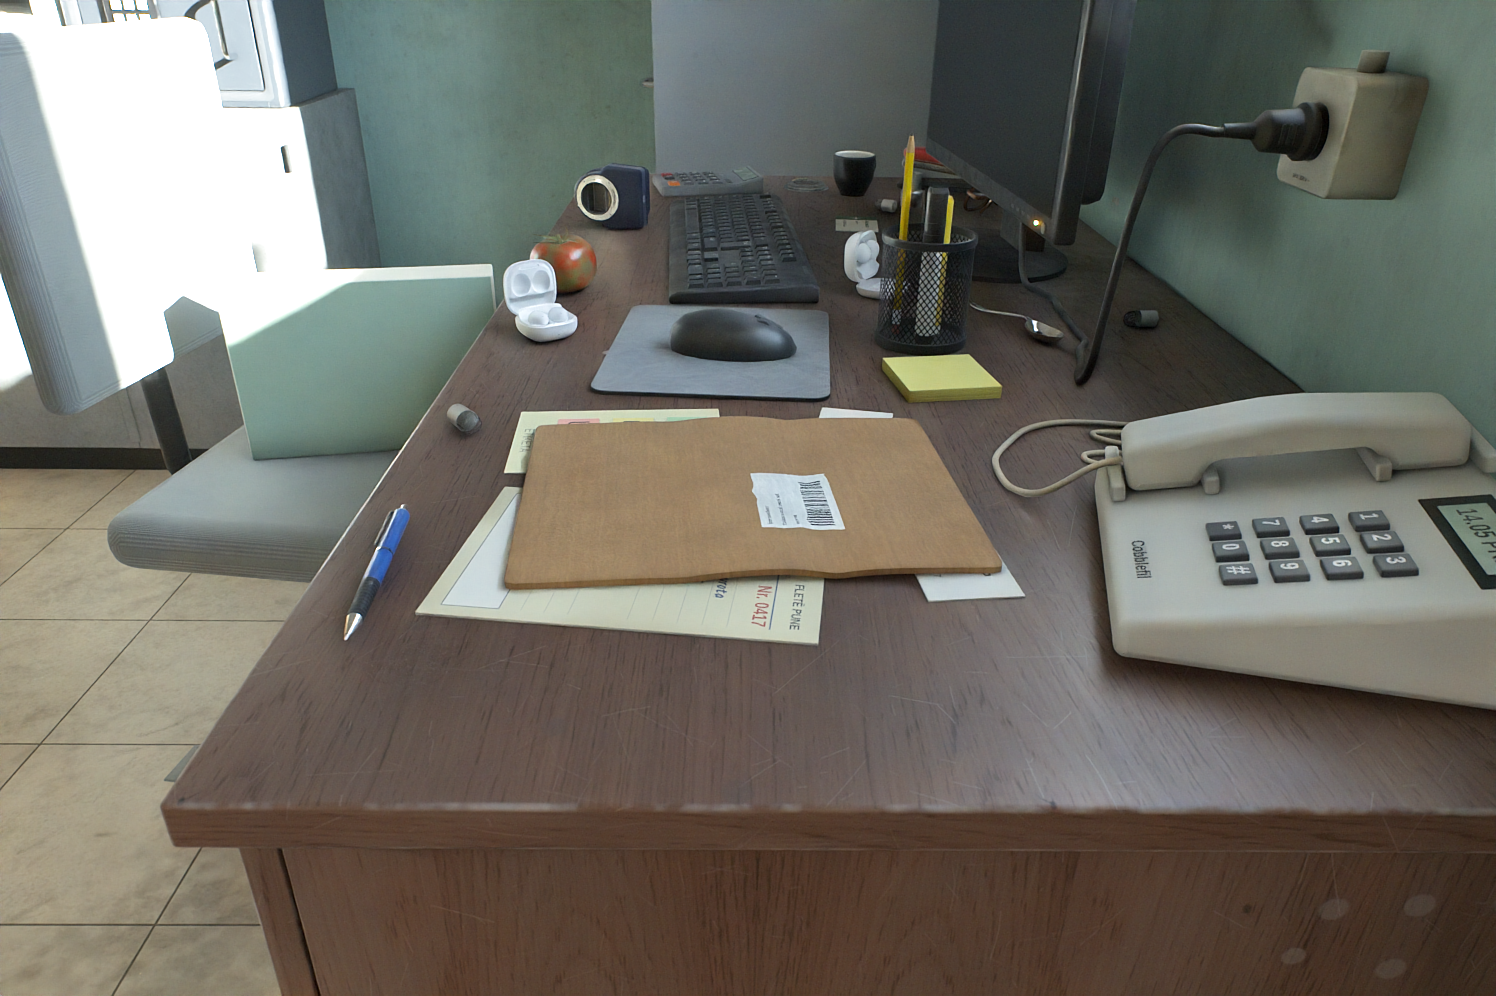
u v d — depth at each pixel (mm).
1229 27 998
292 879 457
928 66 1912
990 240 1225
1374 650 482
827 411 796
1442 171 696
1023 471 711
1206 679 508
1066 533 635
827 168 1995
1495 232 647
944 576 586
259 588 1955
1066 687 501
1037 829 434
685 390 823
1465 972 493
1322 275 837
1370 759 459
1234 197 986
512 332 955
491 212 2499
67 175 1096
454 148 2430
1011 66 1056
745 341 876
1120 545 572
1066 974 491
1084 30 878
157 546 1160
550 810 427
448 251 2542
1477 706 484
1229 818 432
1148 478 612
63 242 1097
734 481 672
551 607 552
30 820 1430
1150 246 1184
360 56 2335
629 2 2289
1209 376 881
